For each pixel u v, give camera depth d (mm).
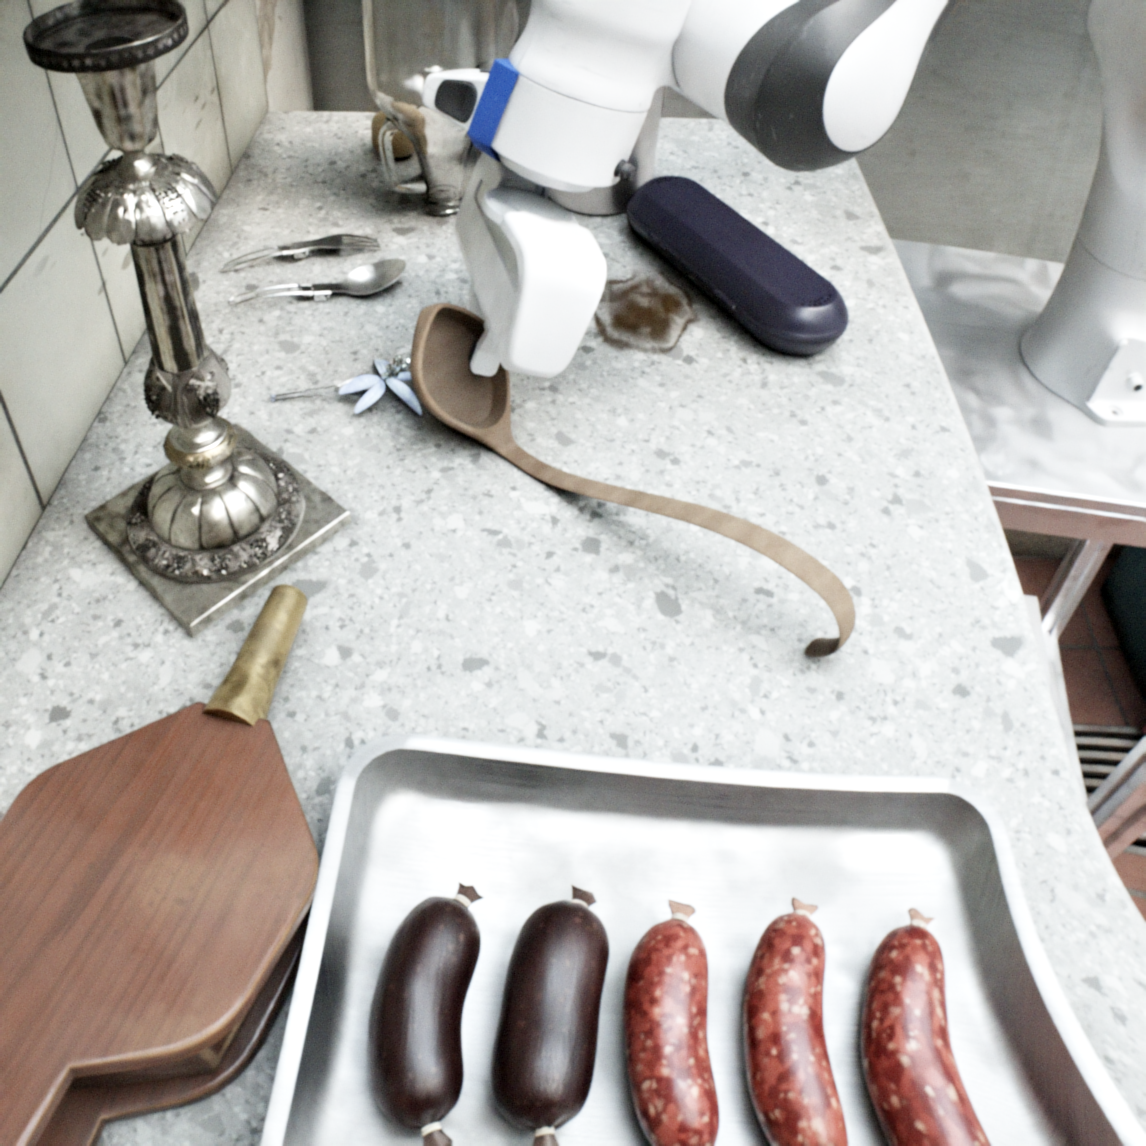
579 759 463
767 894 431
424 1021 368
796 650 535
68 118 648
